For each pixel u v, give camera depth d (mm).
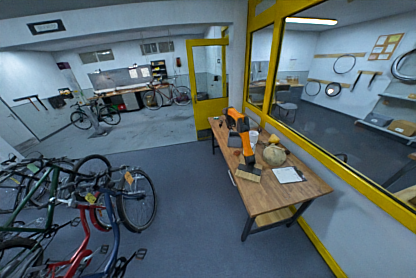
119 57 4568
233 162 1135
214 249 1138
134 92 4855
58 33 1338
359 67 2921
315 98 4339
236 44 1785
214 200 1607
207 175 1993
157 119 4206
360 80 2953
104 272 779
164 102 5284
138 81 5162
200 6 1472
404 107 2273
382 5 1814
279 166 1036
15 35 1257
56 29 1313
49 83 3908
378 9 1972
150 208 1552
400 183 1479
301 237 1141
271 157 1034
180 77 5417
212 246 1162
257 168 1011
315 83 4232
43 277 737
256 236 1201
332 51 3474
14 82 2970
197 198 1650
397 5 1794
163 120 4083
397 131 2243
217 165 2171
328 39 3507
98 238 1251
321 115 3599
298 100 4465
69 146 3088
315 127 3000
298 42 3775
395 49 2259
